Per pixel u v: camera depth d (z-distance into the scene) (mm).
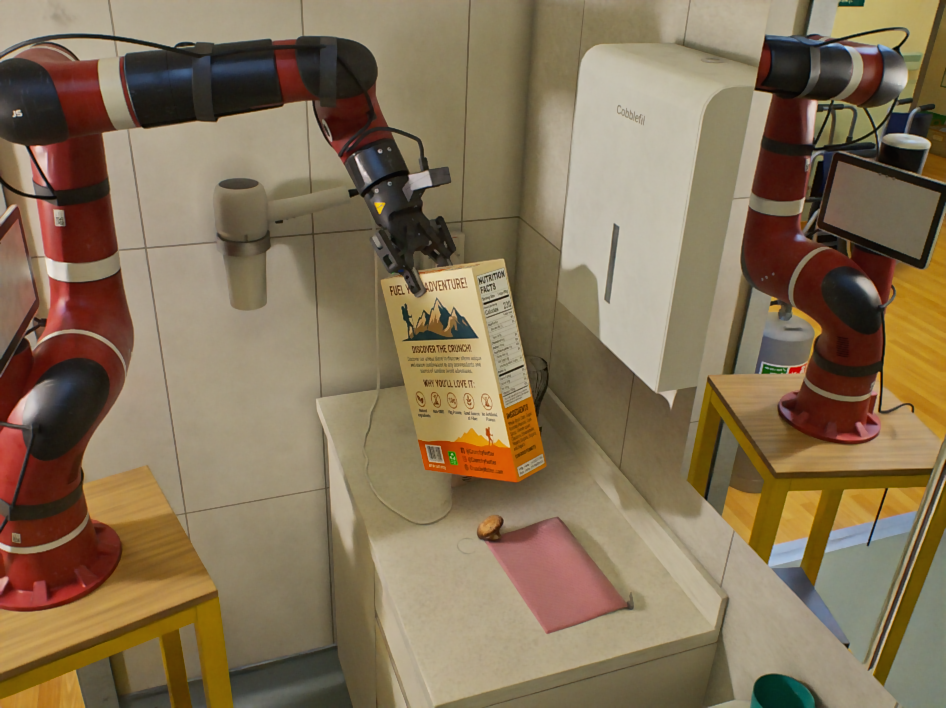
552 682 1159
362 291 1702
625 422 1430
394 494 1482
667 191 973
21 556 1264
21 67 1028
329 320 1707
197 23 1380
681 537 1308
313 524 1929
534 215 1672
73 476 1246
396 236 1204
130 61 1040
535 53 1574
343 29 1461
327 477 1882
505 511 1452
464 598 1268
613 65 1060
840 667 1007
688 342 1033
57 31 1318
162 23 1362
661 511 1355
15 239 1191
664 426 1313
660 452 1334
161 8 1352
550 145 1564
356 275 1682
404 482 1513
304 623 2057
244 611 1976
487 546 1372
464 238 1697
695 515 1263
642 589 1299
